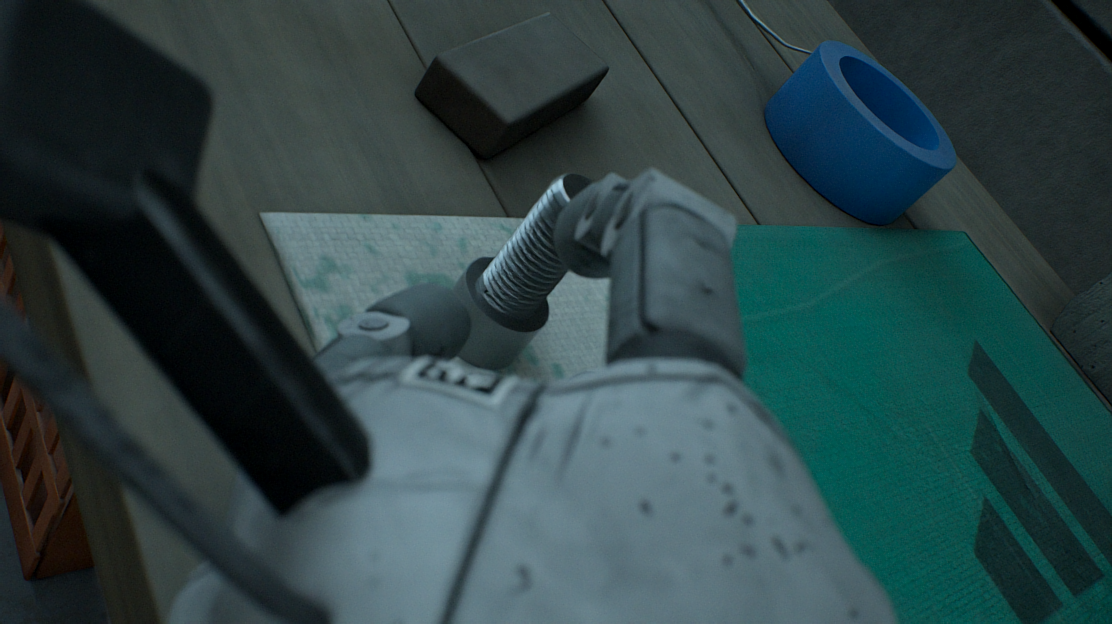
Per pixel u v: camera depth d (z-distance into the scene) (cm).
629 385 11.1
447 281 31.7
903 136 58.3
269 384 9.4
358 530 9.5
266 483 9.9
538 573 9.2
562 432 10.6
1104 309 57.8
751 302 41.7
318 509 9.8
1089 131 75.1
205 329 9.2
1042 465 47.4
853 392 41.7
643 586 9.4
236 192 29.1
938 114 83.7
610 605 9.1
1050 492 46.1
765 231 46.8
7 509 78.6
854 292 48.0
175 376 9.4
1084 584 42.3
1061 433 51.1
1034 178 78.2
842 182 53.0
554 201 26.6
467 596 8.9
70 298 23.8
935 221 61.3
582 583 9.2
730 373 12.3
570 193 26.5
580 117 44.2
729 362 12.4
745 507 10.1
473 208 35.2
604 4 54.0
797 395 39.1
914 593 35.1
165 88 9.0
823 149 52.6
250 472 9.9
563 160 41.0
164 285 9.0
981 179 81.3
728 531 9.8
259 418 9.6
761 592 9.6
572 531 9.6
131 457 7.5
